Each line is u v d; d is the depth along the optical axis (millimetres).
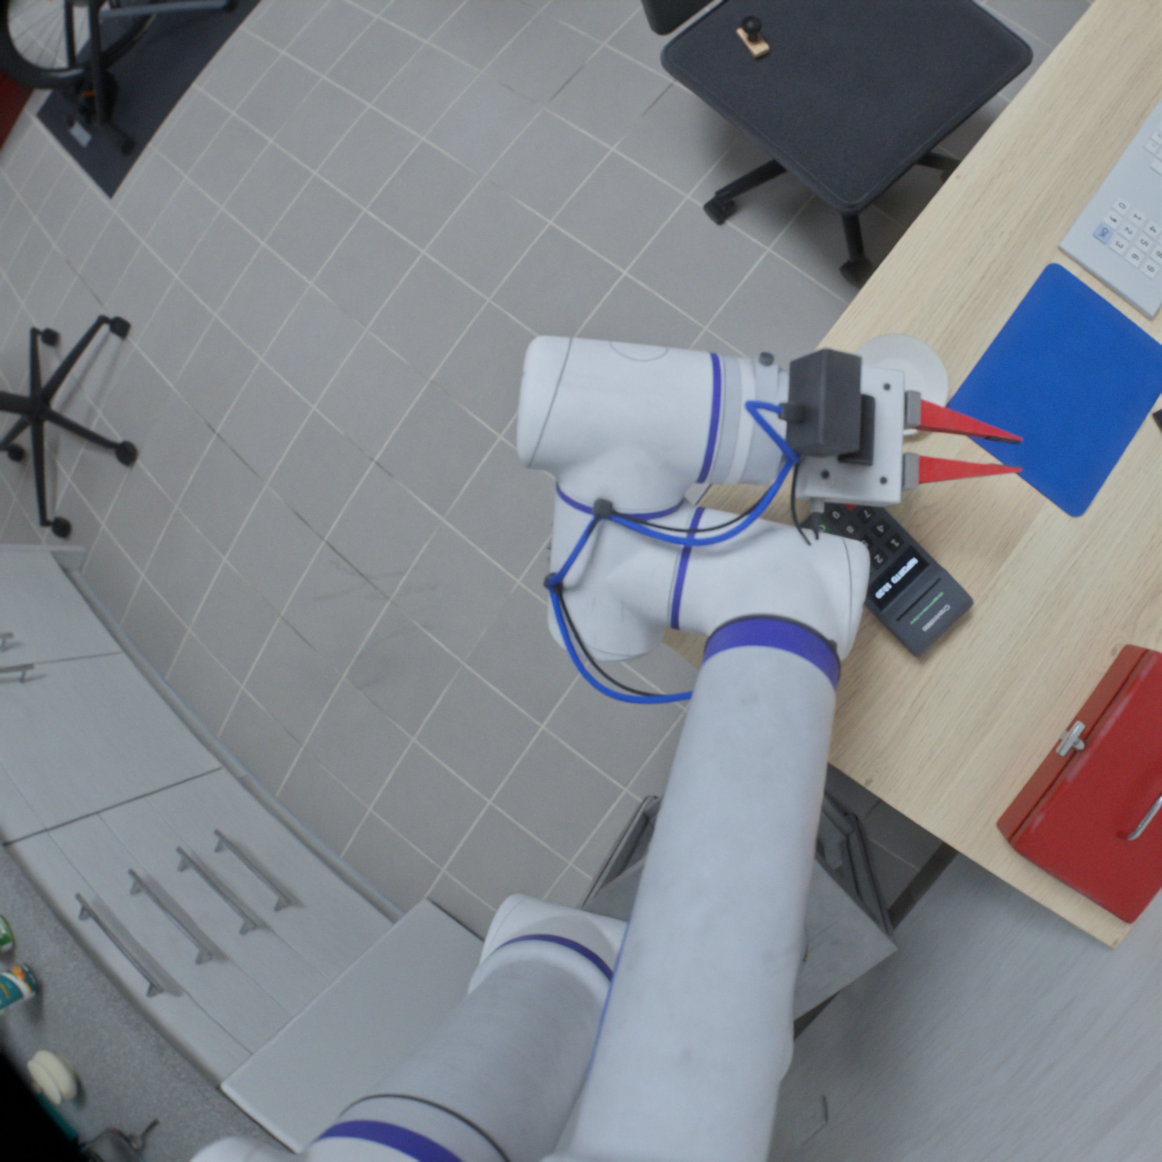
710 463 598
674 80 1644
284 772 1587
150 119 1638
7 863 713
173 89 1641
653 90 1643
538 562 1607
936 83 1166
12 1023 677
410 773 1590
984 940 1175
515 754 1593
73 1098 674
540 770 1592
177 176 1636
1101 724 789
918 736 864
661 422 573
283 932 1165
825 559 626
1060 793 778
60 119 1641
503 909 803
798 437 560
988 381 873
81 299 1624
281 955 1110
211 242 1629
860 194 1177
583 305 1625
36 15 1666
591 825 1589
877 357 866
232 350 1620
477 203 1632
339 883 1415
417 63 1646
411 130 1639
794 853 451
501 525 1609
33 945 685
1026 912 1129
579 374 558
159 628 1596
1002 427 872
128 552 1601
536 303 1625
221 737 1588
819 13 1175
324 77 1645
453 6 1652
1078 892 781
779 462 611
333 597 1602
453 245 1629
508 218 1631
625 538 607
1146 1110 616
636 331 1624
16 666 1036
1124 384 874
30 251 1629
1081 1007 843
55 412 1476
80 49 1656
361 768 1589
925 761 863
